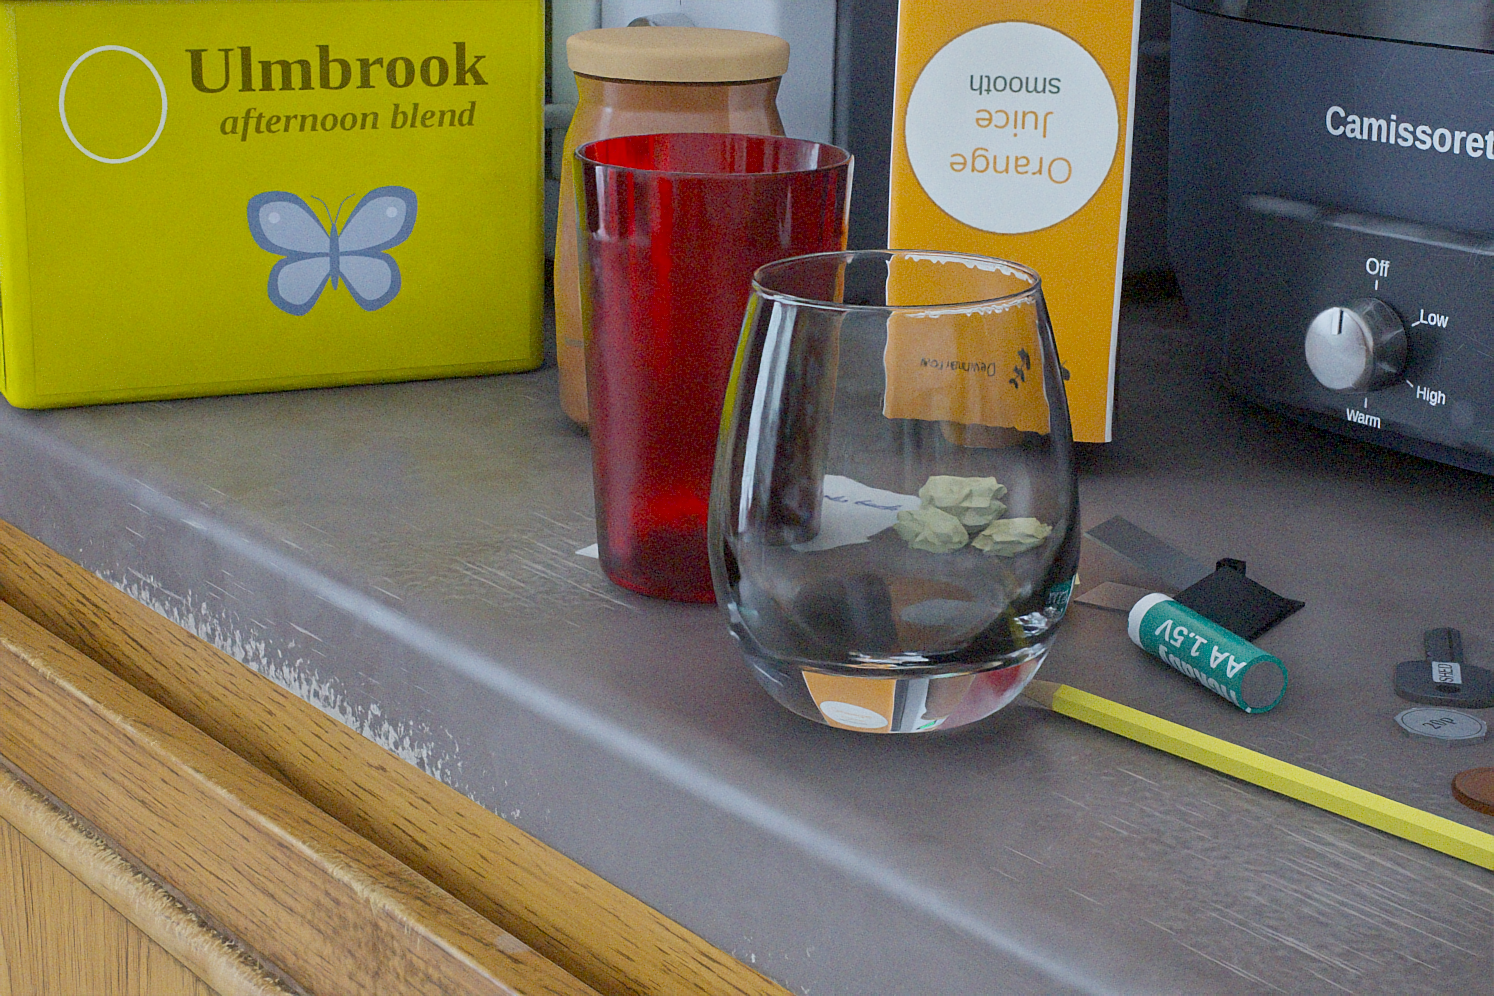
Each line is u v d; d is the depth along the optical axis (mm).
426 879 780
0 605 1016
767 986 688
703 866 583
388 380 905
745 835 568
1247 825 547
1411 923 503
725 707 607
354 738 854
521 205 907
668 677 626
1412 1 755
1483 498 797
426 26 877
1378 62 770
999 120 779
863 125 953
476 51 886
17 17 822
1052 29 770
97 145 842
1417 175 766
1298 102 799
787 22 923
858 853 540
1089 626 670
